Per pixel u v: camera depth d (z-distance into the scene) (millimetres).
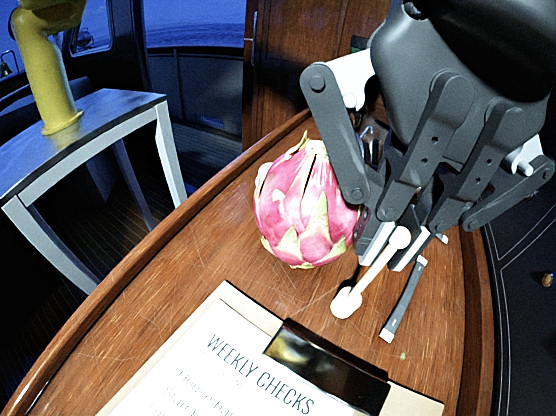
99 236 1158
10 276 562
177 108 2283
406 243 106
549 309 89
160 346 141
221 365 137
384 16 466
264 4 567
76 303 837
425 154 70
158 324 153
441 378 138
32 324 657
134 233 1224
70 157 303
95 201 1273
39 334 642
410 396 127
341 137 77
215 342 148
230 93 1888
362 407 115
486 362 122
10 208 203
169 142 555
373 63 62
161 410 104
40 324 679
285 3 546
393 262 121
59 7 186
